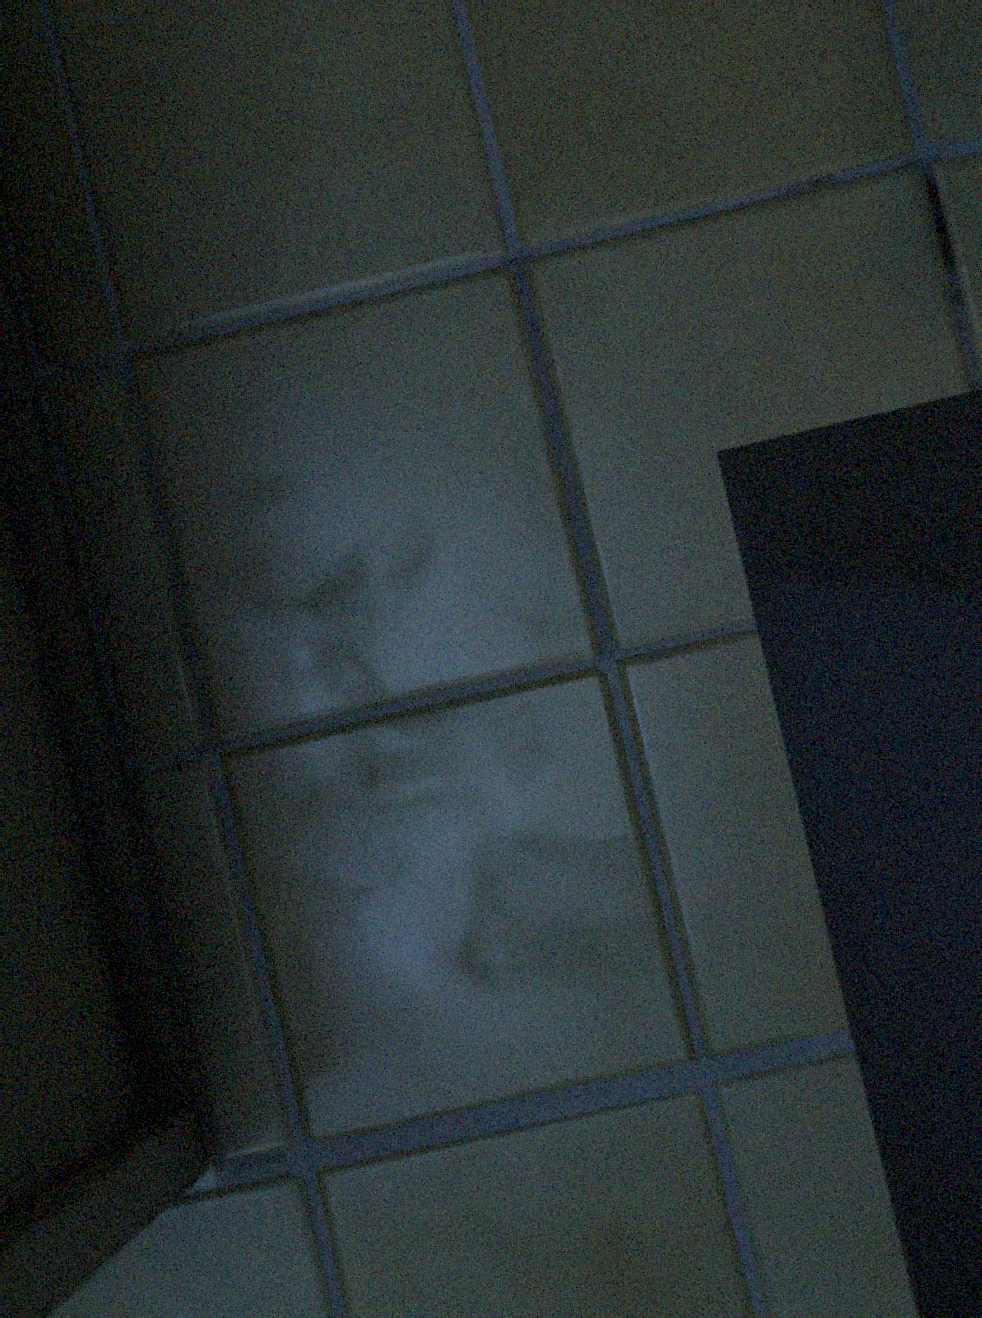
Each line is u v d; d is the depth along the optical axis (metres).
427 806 0.791
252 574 0.796
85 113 0.802
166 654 0.798
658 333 0.787
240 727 0.796
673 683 0.786
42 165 0.803
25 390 0.795
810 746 0.054
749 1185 0.782
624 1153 0.786
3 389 0.795
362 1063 0.792
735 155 0.786
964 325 0.782
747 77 0.786
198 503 0.798
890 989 0.055
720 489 0.785
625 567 0.787
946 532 0.053
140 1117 0.784
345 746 0.793
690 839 0.785
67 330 0.801
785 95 0.785
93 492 0.801
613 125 0.789
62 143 0.803
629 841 0.786
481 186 0.792
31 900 0.724
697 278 0.786
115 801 0.791
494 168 0.793
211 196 0.798
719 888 0.784
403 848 0.792
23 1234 0.613
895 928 0.053
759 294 0.785
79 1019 0.744
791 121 0.785
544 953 0.788
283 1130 0.794
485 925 0.789
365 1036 0.792
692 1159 0.784
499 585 0.790
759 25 0.786
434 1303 0.789
